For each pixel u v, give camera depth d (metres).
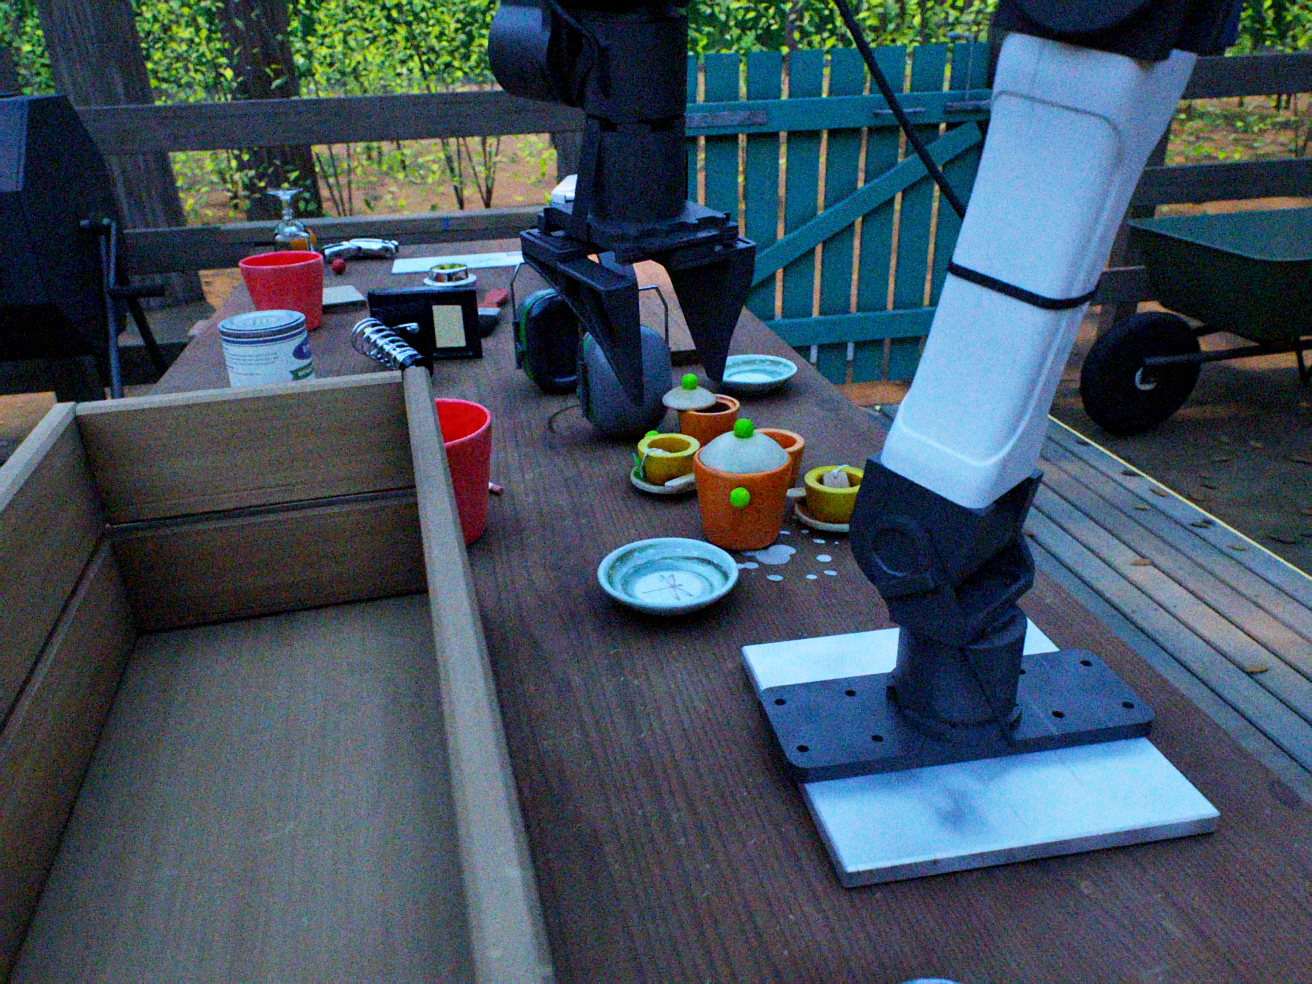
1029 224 0.403
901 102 2.861
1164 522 2.434
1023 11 0.359
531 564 0.747
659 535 0.783
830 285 3.092
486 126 2.792
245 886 0.428
